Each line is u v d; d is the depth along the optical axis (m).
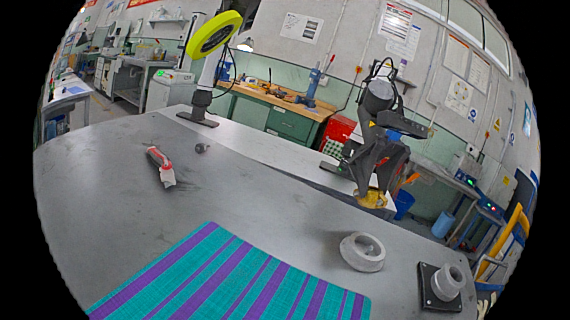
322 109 2.085
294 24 2.074
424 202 2.063
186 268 0.245
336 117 1.874
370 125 0.444
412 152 1.903
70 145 0.332
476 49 1.363
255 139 0.901
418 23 1.595
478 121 1.601
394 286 0.312
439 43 1.570
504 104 1.354
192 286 0.223
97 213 0.243
